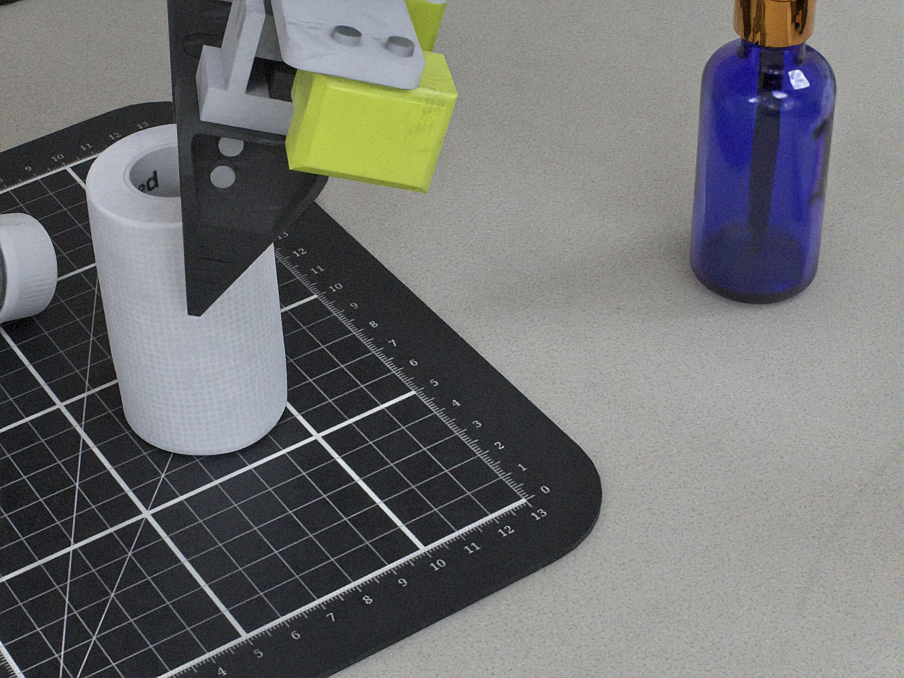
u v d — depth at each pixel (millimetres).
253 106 437
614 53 674
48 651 474
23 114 655
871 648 472
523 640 477
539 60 671
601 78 662
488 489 513
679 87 657
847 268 583
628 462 523
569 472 517
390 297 573
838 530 502
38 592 488
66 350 558
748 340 559
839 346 556
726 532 503
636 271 584
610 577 492
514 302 574
